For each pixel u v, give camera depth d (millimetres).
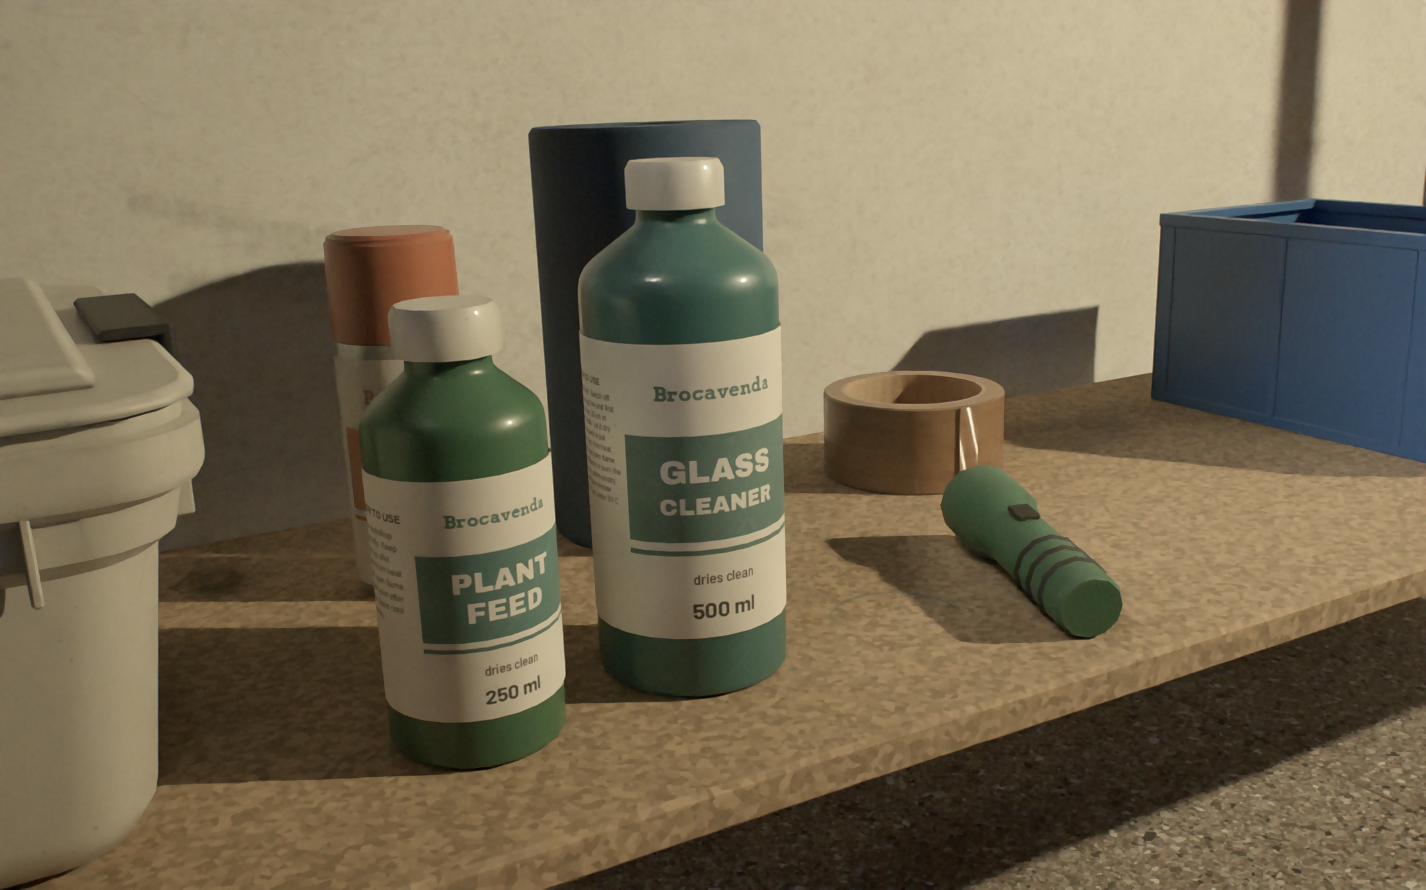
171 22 664
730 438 456
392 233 555
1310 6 1063
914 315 934
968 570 597
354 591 598
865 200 892
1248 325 823
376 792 424
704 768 431
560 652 450
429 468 406
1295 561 595
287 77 697
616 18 778
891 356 932
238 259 704
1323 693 1028
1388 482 703
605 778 427
